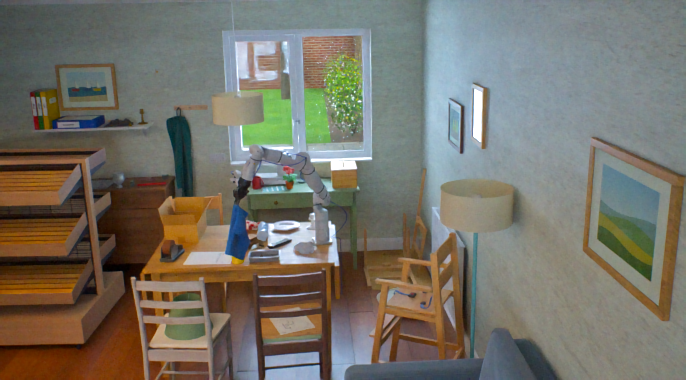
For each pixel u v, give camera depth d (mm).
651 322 1945
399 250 6259
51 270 4666
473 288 3356
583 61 2372
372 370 3080
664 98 1833
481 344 4022
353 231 5739
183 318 3555
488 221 3090
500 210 3097
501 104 3426
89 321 4587
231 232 3828
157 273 3986
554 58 2655
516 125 3183
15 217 4744
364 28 5848
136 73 5735
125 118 5622
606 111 2199
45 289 4481
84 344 4592
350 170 5662
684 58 1728
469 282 4290
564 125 2572
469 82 4112
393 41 5819
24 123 5775
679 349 1798
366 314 4972
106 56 5682
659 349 1904
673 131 1792
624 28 2054
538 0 2820
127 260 5699
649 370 1966
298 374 4169
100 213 4915
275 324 3829
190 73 5767
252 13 5677
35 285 4521
